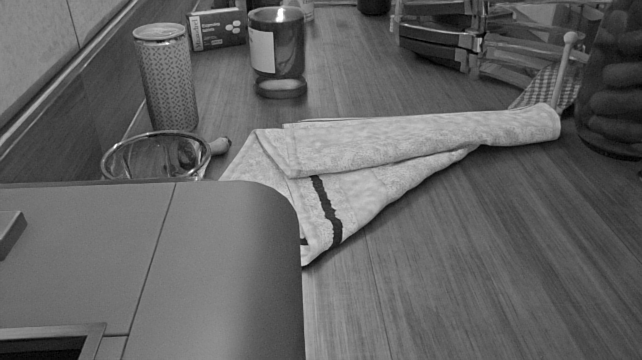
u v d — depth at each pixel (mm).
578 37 527
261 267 116
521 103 620
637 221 430
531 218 435
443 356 317
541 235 415
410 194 466
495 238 413
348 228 407
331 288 367
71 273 112
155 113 548
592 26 2953
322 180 471
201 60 764
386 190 441
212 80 697
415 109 617
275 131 537
